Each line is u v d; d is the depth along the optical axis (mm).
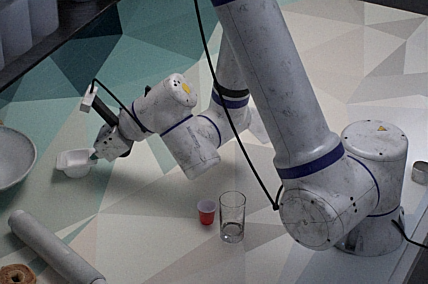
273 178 2552
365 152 2170
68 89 2918
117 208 2451
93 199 2481
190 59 3063
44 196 2492
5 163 2565
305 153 2066
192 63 3043
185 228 2386
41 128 2747
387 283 2235
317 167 2063
